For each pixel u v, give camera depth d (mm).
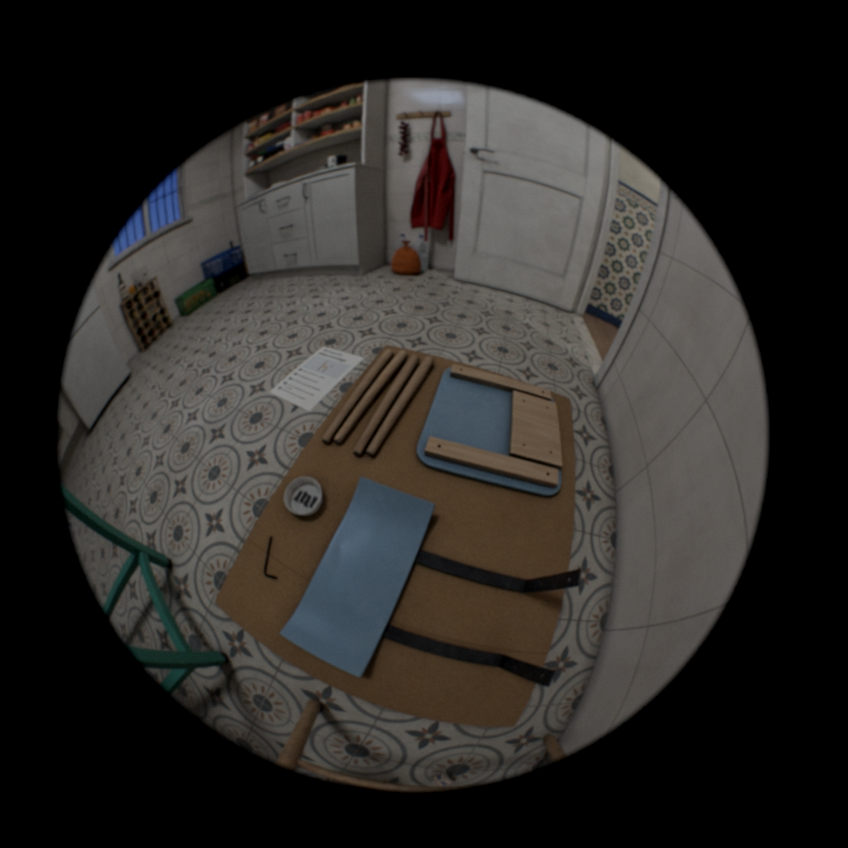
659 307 395
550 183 712
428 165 979
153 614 252
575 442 662
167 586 328
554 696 240
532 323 1141
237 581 391
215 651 249
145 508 445
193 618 302
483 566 453
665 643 128
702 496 209
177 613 292
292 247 1430
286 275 1697
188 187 637
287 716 205
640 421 501
